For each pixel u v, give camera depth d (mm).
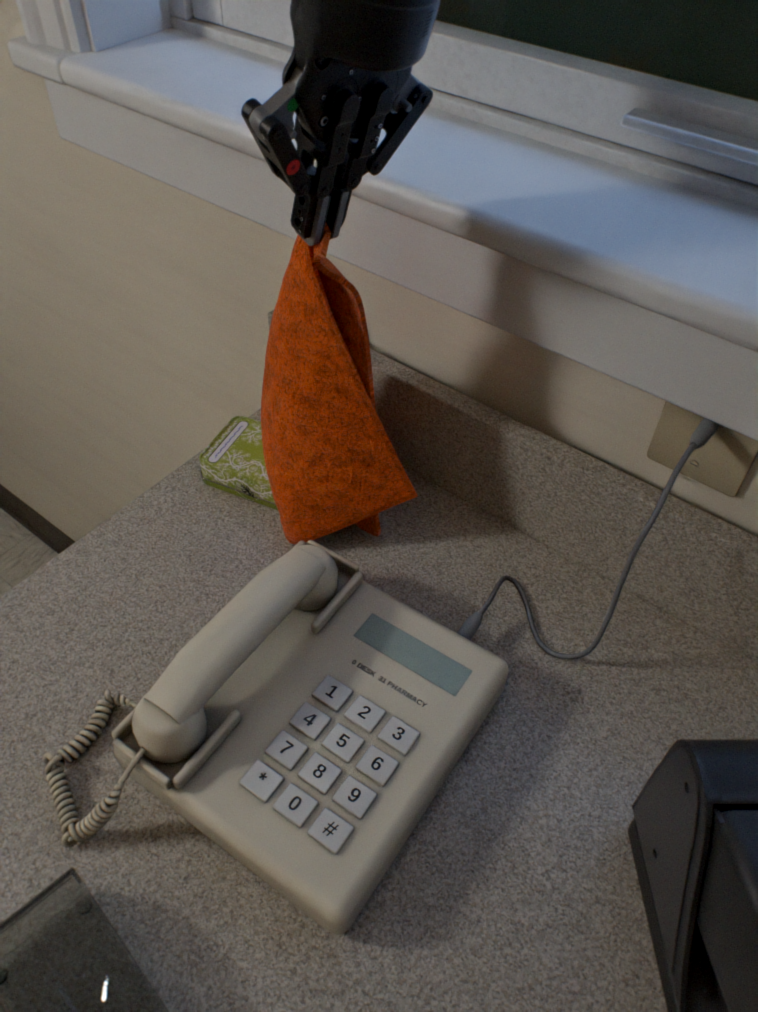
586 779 541
